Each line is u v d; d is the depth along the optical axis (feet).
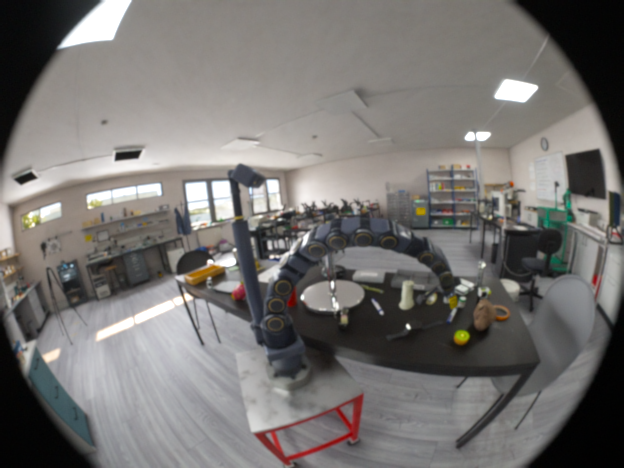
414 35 2.680
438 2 1.104
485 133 9.175
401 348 1.656
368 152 19.053
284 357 1.666
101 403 1.533
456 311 1.965
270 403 1.522
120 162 7.792
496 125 7.373
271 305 1.615
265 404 1.506
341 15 2.365
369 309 2.492
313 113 8.637
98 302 7.174
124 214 10.354
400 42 3.145
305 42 3.454
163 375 3.478
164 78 3.352
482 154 13.391
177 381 3.396
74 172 5.166
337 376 1.845
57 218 5.465
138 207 11.748
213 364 4.242
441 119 8.732
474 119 7.576
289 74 5.062
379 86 6.003
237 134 10.039
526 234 4.528
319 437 2.236
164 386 3.105
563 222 3.295
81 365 2.296
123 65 1.845
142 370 3.417
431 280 2.922
